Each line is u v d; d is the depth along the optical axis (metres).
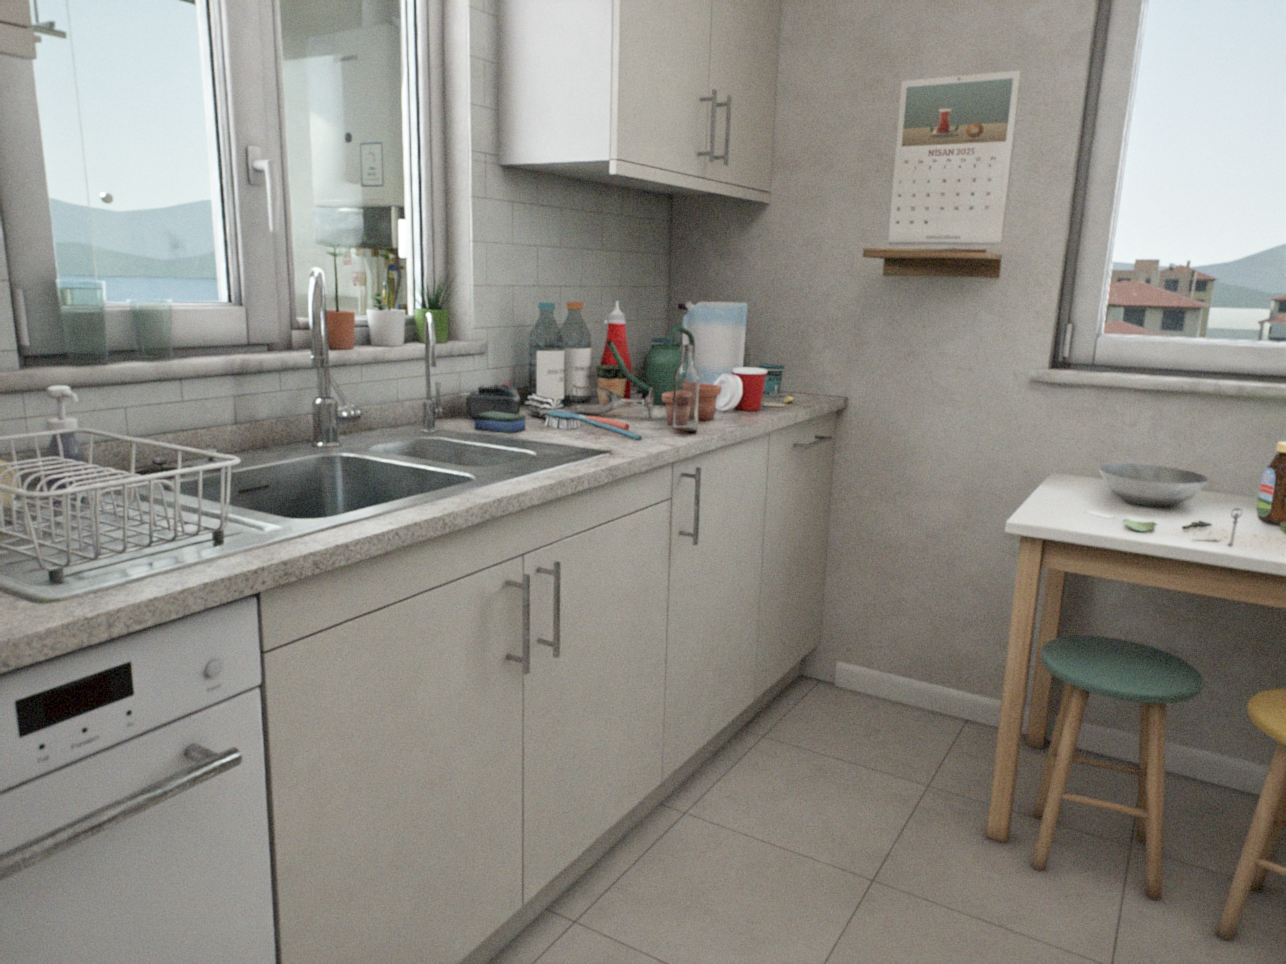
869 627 2.851
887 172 2.594
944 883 1.984
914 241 2.584
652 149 2.185
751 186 2.657
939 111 2.495
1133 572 1.908
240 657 1.092
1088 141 2.390
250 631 1.098
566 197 2.470
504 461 1.822
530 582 1.572
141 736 1.006
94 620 0.914
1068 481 2.390
